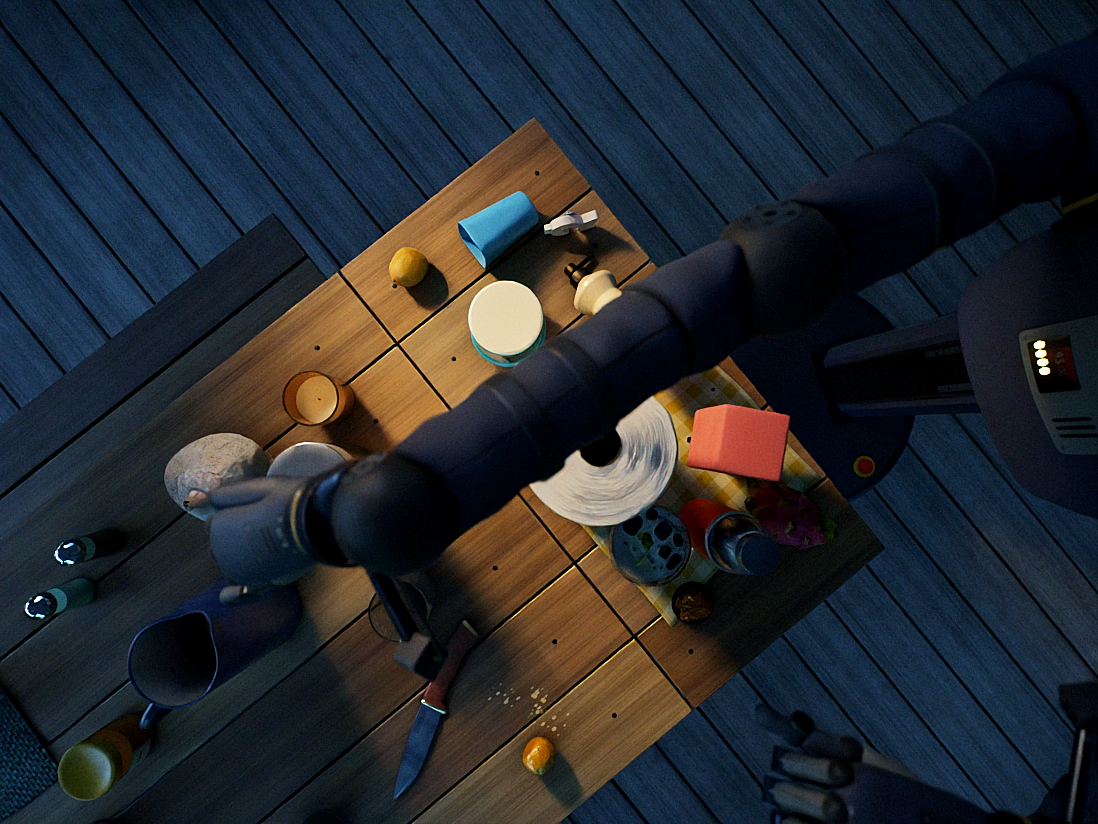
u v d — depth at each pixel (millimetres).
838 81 1642
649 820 1580
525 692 850
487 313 752
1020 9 1658
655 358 385
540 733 849
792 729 409
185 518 846
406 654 385
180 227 1593
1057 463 587
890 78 1645
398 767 844
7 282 1580
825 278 396
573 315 866
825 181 422
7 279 1581
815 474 867
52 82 1596
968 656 1609
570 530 857
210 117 1603
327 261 1600
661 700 854
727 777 1587
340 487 342
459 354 861
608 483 580
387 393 857
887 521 1614
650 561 716
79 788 748
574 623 854
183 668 727
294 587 839
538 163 870
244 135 1604
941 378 982
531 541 856
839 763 385
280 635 791
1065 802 371
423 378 859
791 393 1352
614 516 580
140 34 1604
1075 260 518
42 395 1130
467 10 1625
